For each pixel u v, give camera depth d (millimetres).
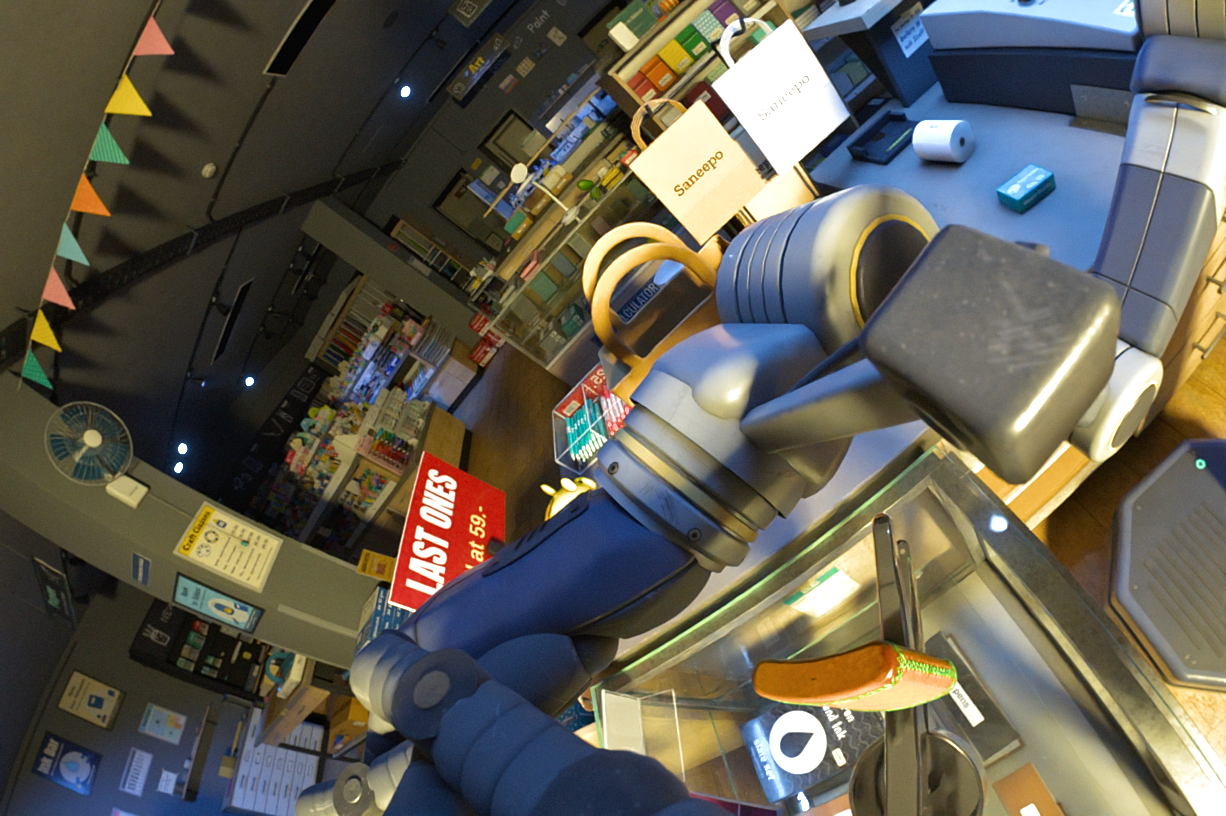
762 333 125
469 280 7722
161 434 3315
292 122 2528
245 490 4886
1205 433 673
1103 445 229
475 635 106
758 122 651
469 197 10950
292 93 2238
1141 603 533
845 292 115
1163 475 594
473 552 733
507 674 100
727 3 1648
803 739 514
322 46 2132
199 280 2647
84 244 1198
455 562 686
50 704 1739
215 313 3326
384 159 5728
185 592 1422
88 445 1106
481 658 104
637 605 111
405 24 2936
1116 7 301
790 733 531
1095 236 375
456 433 4405
